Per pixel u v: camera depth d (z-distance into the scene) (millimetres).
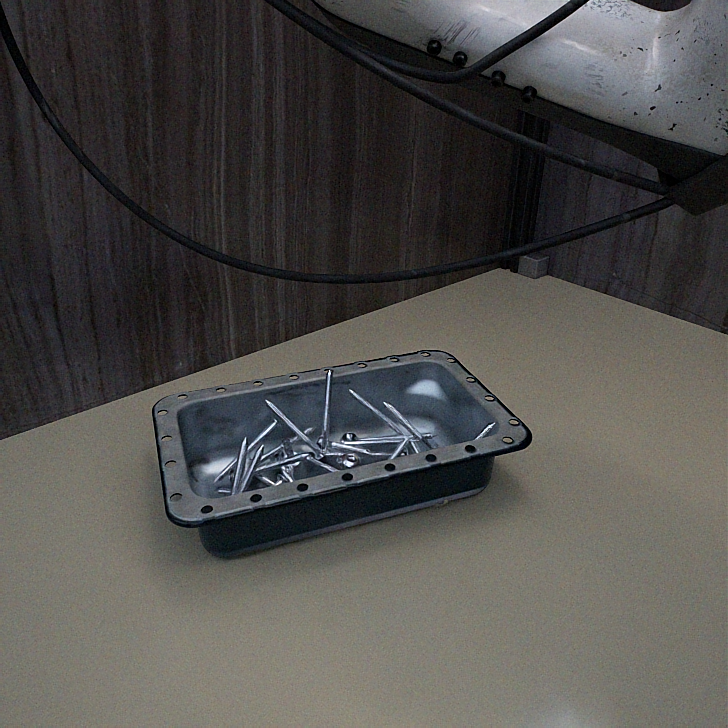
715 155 245
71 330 689
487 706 422
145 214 307
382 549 546
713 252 897
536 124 1008
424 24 256
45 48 574
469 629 475
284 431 655
